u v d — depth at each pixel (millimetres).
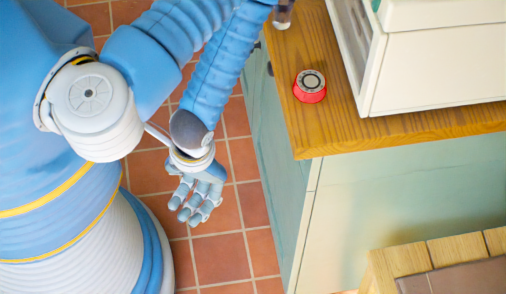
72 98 1180
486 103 1507
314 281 2011
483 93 1461
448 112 1493
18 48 1162
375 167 1572
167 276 2142
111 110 1171
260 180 2440
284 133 1826
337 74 1529
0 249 1481
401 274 1730
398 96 1421
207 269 2287
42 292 1778
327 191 1619
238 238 2339
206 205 1829
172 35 1232
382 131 1467
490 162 1644
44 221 1433
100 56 1215
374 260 1746
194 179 1846
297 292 2054
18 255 1516
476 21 1274
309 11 1607
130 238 1953
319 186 1596
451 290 1705
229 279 2273
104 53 1212
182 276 2273
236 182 2434
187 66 2648
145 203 2387
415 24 1256
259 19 1457
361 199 1676
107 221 1808
